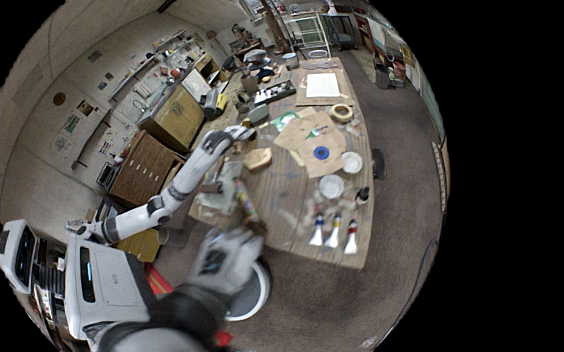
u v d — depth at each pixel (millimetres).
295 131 582
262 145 658
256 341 686
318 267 793
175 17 2095
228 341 775
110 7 637
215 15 2211
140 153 1747
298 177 494
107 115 1754
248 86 863
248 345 688
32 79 435
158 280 1516
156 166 1946
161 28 1975
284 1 1454
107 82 1617
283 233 436
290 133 593
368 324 268
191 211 716
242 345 707
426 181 347
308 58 1910
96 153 1722
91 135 1491
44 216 1105
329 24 1315
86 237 373
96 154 1724
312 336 503
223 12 2103
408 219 442
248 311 700
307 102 603
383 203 659
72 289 159
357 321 362
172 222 1866
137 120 2142
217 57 3336
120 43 1529
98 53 1318
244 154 696
